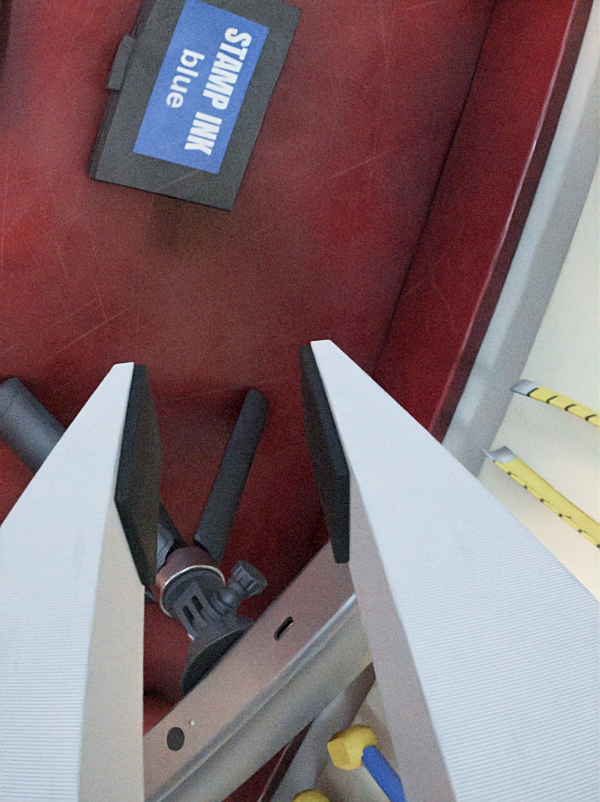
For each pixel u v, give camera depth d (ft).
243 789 1.618
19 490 0.987
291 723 0.690
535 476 0.804
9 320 0.857
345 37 0.906
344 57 0.924
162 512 0.946
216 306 1.028
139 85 0.742
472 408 1.123
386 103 1.003
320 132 0.971
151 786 0.645
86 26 0.712
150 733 0.688
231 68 0.791
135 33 0.730
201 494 1.193
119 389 0.305
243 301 1.050
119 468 0.258
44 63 0.710
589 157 0.917
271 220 1.005
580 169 0.933
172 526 0.923
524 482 0.781
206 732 0.645
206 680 0.683
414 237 1.170
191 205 0.924
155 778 0.648
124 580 0.240
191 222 0.937
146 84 0.745
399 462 0.246
